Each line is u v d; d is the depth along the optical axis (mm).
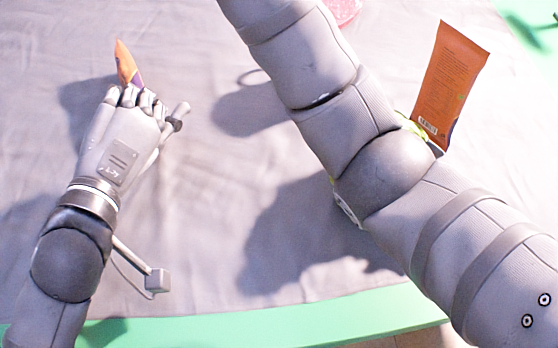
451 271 292
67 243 411
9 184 621
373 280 572
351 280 570
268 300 552
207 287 557
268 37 344
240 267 574
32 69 755
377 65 791
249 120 705
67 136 674
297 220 615
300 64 355
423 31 857
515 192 657
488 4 940
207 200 625
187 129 691
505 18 917
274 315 543
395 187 380
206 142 679
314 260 584
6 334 392
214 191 634
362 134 387
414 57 811
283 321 539
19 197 610
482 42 856
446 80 591
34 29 820
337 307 551
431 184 358
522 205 644
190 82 746
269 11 334
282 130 693
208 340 521
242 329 531
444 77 591
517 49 856
